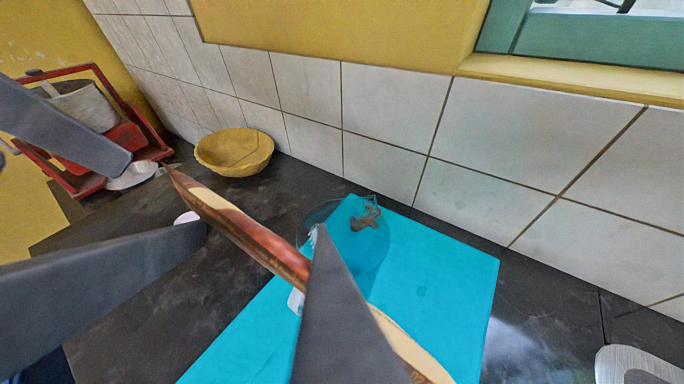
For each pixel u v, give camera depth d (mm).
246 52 525
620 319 331
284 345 327
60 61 946
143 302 381
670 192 251
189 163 684
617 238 310
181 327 351
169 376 306
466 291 372
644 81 248
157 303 379
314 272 55
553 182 316
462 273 394
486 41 349
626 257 317
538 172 319
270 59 494
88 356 327
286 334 337
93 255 63
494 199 384
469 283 381
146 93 1157
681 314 318
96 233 498
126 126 953
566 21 290
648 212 273
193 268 424
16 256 1055
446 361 305
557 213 337
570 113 262
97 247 67
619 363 293
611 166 268
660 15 254
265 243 100
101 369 314
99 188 943
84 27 964
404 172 465
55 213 1112
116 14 807
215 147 698
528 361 301
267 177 617
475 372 295
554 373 290
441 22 289
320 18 380
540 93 267
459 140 358
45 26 881
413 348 87
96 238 487
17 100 94
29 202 1025
